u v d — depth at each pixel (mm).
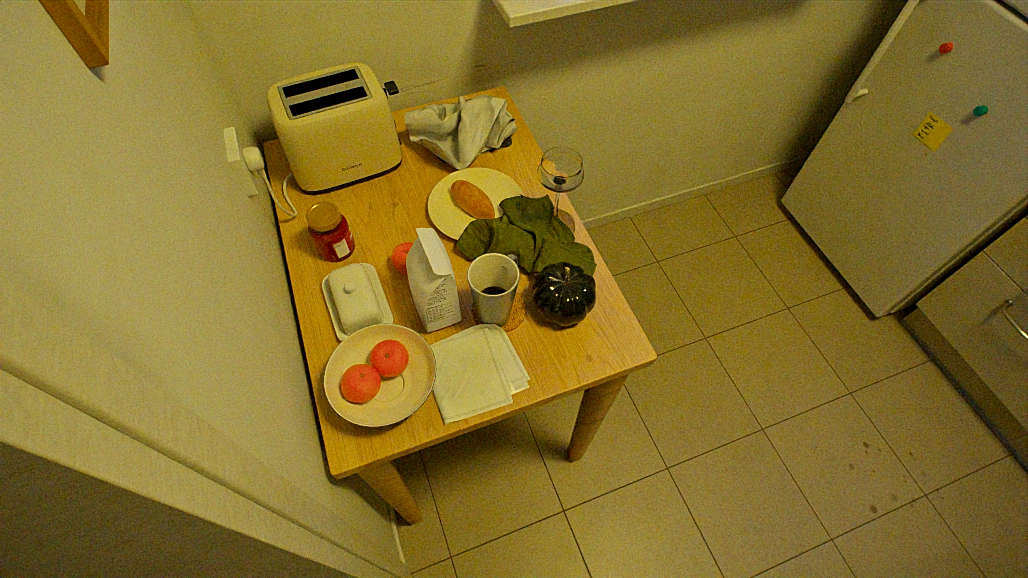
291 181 1176
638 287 1938
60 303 329
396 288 1041
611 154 1773
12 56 362
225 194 809
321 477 851
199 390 493
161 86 664
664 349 1813
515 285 882
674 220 2100
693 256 2013
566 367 963
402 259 1019
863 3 1628
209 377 526
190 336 511
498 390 934
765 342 1834
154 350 431
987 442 1671
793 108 1933
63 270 343
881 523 1543
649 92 1604
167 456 388
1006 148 1327
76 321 340
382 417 884
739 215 2119
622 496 1567
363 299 966
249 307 746
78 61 458
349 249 1058
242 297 727
